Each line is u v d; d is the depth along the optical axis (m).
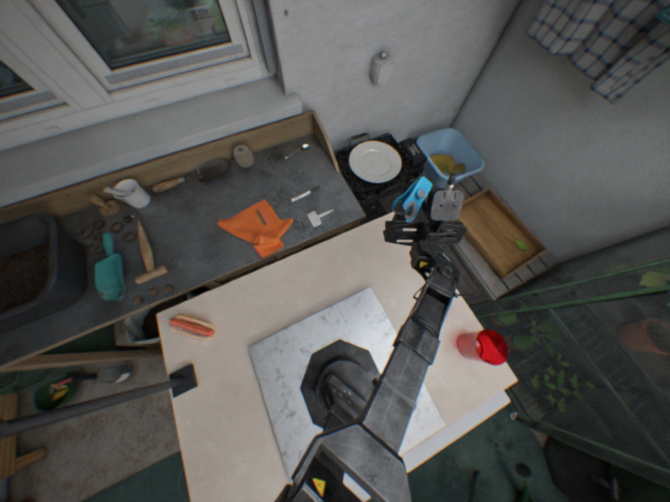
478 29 0.971
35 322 0.690
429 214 0.363
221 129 0.812
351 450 0.201
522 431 1.304
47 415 0.298
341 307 0.668
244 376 0.609
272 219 0.841
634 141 0.809
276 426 0.554
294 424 0.556
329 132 1.108
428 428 0.558
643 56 0.608
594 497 1.028
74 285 0.683
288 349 0.621
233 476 0.528
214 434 0.558
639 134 0.792
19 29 0.534
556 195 1.106
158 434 1.267
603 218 0.975
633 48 0.613
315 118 0.923
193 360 0.621
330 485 0.190
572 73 0.888
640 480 0.863
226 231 0.824
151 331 1.241
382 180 0.998
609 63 0.678
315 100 0.930
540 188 1.160
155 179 0.878
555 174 1.076
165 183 0.862
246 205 0.868
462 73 1.151
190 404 0.581
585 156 0.951
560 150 1.022
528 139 1.123
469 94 1.310
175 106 0.803
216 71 0.784
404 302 0.694
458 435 0.570
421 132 1.431
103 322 0.695
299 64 0.787
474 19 0.923
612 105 0.824
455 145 1.347
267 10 0.660
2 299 0.677
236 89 0.843
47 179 0.703
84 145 0.738
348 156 1.146
